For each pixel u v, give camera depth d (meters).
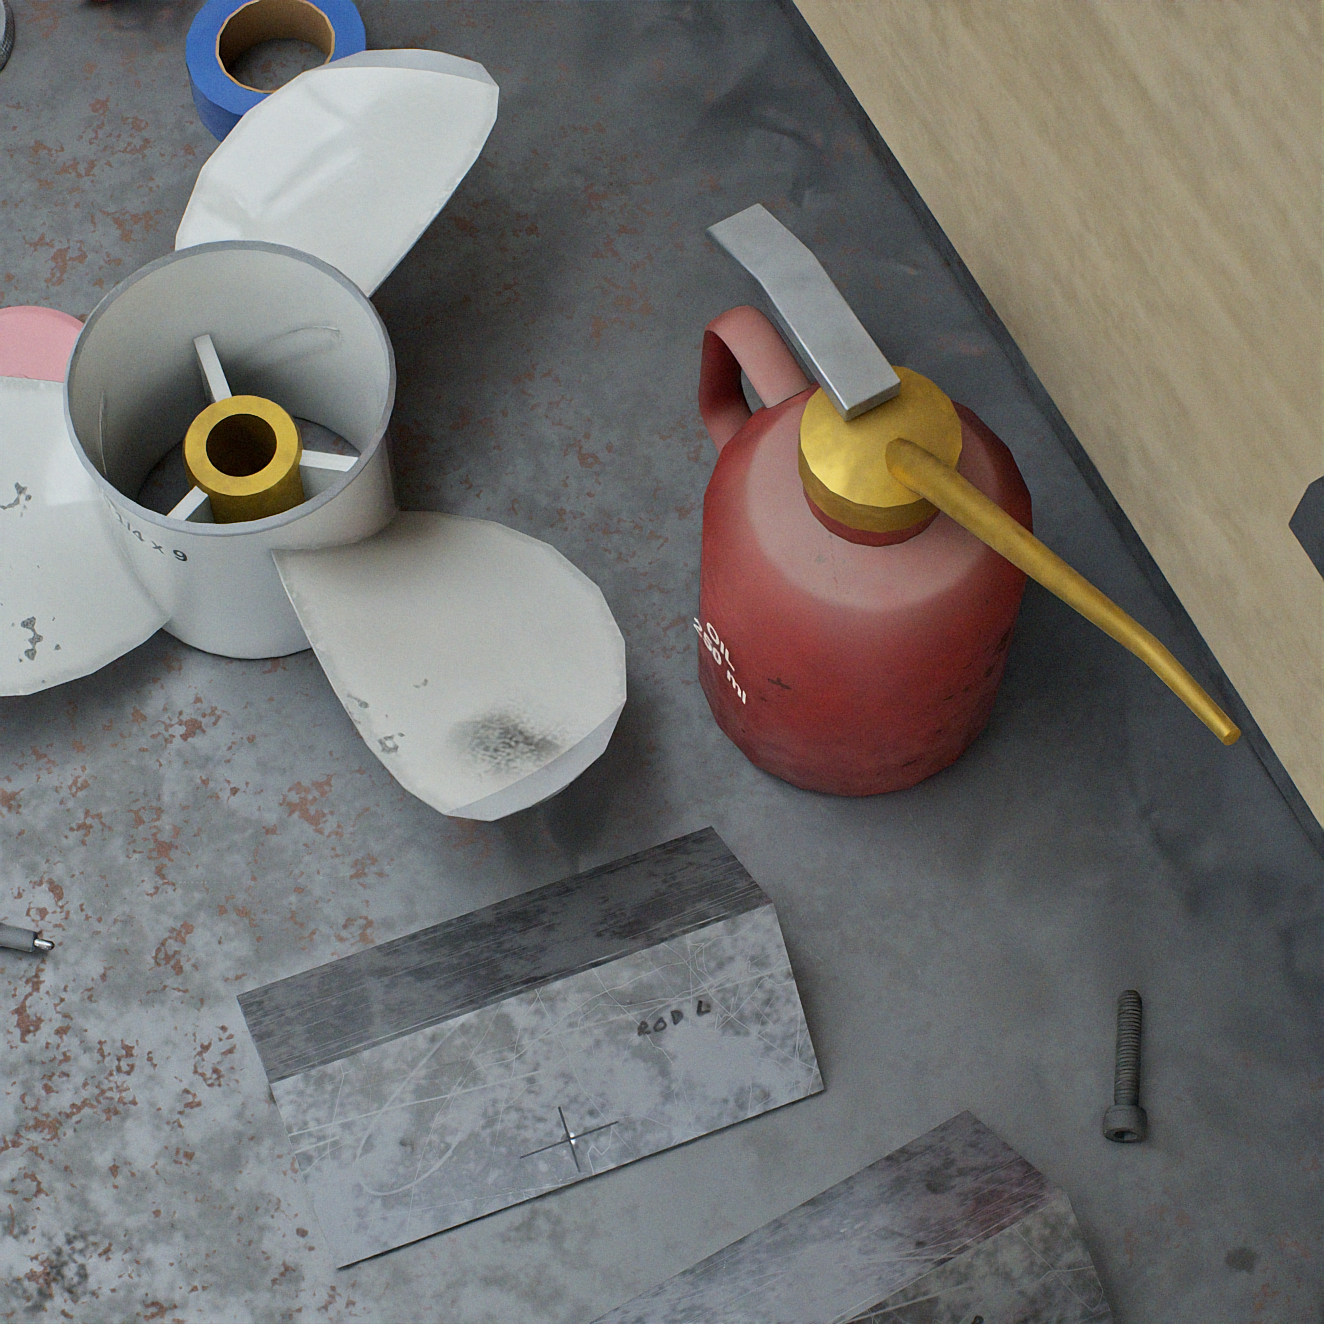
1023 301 0.770
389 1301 0.775
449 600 0.803
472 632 0.796
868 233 0.893
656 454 0.866
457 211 0.895
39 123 0.906
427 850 0.821
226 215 0.856
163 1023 0.802
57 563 0.813
